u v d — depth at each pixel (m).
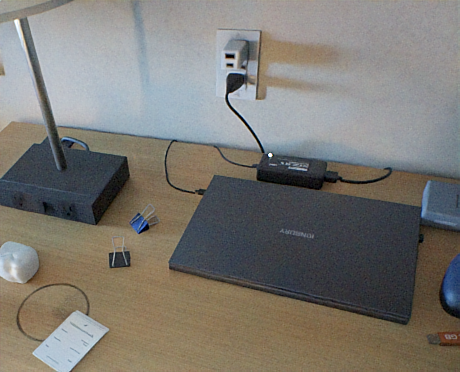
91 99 0.958
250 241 0.693
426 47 0.649
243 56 0.743
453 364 0.544
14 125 1.055
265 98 0.803
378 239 0.661
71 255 0.754
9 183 0.825
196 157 0.880
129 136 0.959
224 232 0.713
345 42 0.688
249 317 0.628
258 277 0.646
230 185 0.783
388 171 0.780
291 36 0.713
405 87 0.698
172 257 0.694
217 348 0.604
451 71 0.657
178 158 0.885
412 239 0.652
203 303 0.654
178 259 0.689
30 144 0.992
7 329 0.673
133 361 0.609
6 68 0.990
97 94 0.942
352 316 0.607
